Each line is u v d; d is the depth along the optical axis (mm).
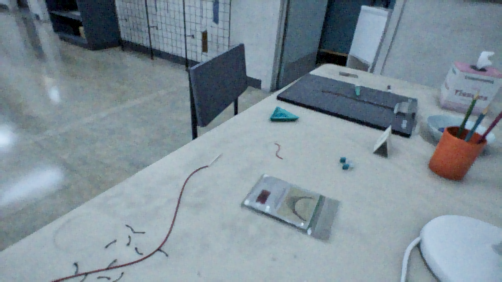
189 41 3203
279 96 844
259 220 440
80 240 388
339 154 618
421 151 652
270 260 381
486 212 491
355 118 749
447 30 1852
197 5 2930
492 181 570
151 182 499
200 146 608
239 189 499
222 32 2890
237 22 2739
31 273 344
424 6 1869
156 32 3454
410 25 1956
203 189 492
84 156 1743
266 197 475
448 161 551
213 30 2945
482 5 1709
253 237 412
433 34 1903
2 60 3128
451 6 1792
